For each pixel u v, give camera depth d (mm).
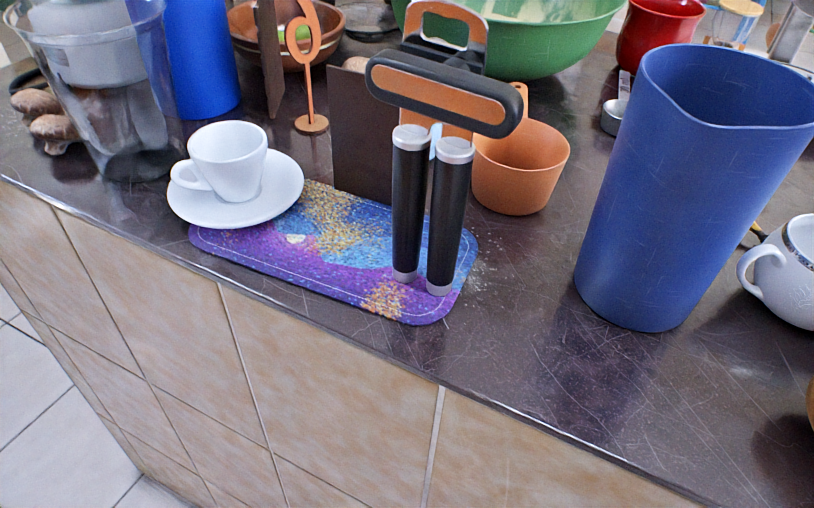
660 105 292
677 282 354
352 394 440
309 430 534
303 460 601
